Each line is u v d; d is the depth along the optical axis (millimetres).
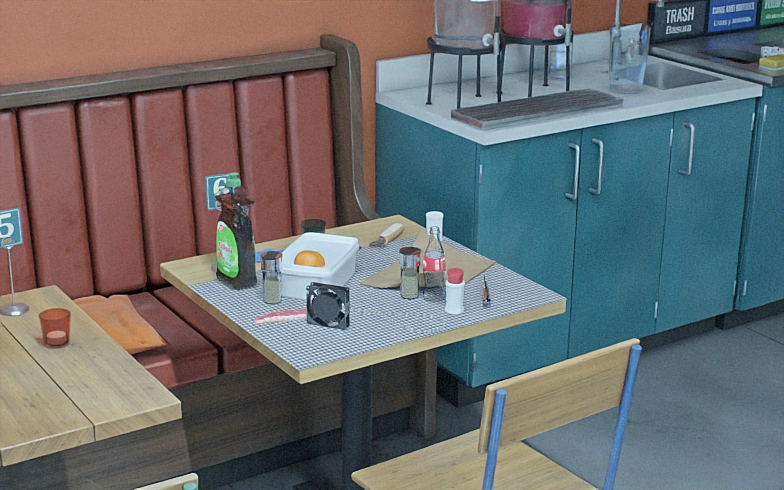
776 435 3951
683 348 4527
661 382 4279
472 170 3784
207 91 3738
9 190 3486
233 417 3544
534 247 3966
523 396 2427
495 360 4021
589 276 4136
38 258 3586
